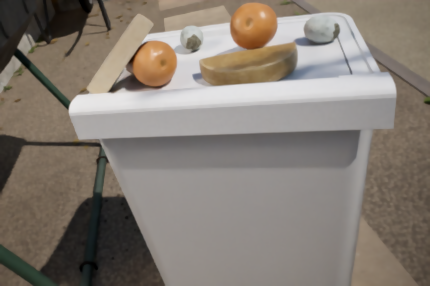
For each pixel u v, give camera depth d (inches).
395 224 36.56
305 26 22.68
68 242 42.89
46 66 93.88
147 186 23.34
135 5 127.12
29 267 31.71
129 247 40.51
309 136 18.77
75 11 137.28
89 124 20.98
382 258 33.89
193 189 22.62
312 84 17.65
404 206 38.09
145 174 22.78
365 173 20.04
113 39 101.22
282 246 23.77
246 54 20.87
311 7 90.70
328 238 22.50
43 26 124.14
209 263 26.39
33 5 44.98
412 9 77.95
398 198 39.04
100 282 37.57
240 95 18.31
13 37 38.77
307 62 21.07
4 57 40.47
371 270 33.16
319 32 22.02
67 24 124.05
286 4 96.79
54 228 45.23
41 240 44.01
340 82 17.31
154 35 29.92
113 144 21.94
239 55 20.97
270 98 17.81
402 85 55.95
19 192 52.59
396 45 66.36
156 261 27.89
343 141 18.52
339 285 24.72
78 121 21.05
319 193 20.70
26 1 42.17
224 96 18.53
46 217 47.15
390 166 42.94
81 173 53.40
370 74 17.40
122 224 43.54
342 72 19.39
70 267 39.87
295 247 23.56
